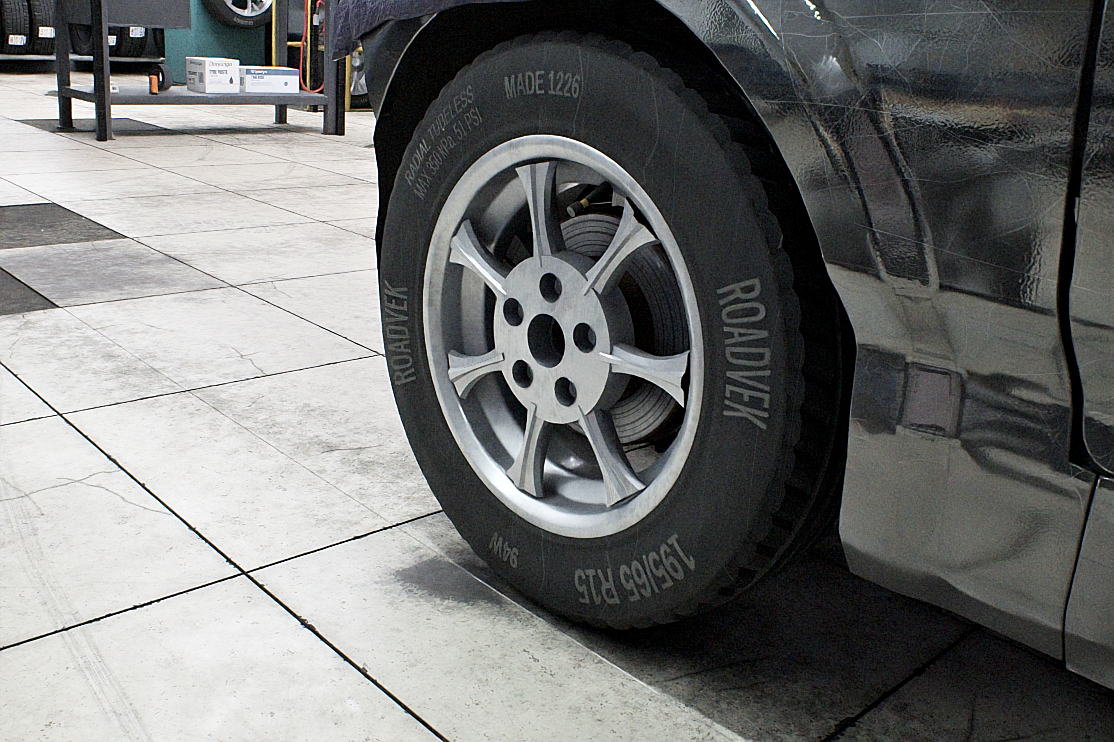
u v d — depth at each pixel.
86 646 1.028
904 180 0.726
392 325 1.253
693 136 0.884
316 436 1.590
